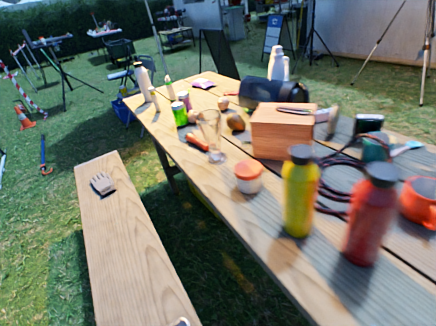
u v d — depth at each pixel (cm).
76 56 896.3
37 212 193.8
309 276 50.2
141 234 102.6
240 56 515.6
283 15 384.3
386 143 74.3
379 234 43.3
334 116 83.9
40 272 146.8
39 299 132.6
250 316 110.3
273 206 67.1
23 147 301.0
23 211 197.5
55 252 156.0
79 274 141.6
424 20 291.8
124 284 85.2
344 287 47.4
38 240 168.1
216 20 663.5
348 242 49.1
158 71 517.0
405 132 206.7
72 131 318.2
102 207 120.4
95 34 676.2
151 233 102.2
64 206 194.8
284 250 55.8
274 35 411.3
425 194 58.7
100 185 132.2
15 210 200.1
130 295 81.7
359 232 45.0
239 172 69.8
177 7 828.5
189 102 124.0
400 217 58.2
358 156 79.0
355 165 74.6
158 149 160.6
